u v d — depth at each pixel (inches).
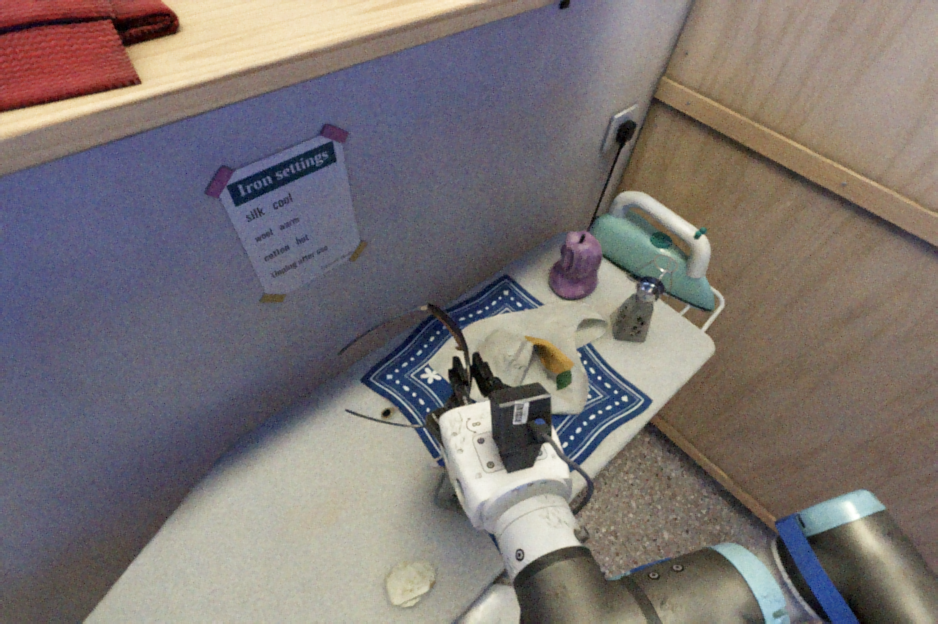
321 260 26.02
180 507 24.88
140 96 9.24
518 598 13.02
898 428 38.90
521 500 14.85
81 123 8.86
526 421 13.87
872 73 29.50
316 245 25.04
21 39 9.02
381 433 28.04
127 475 26.56
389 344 31.86
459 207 31.81
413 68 22.06
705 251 33.67
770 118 34.97
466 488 15.14
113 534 29.09
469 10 13.19
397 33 12.13
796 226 37.26
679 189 43.37
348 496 25.75
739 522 59.65
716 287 45.45
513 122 29.85
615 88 35.67
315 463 26.72
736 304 44.70
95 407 22.13
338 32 11.38
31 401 19.74
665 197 44.88
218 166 18.74
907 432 38.51
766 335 43.90
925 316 33.65
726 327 46.80
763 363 45.60
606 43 31.18
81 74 9.20
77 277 17.78
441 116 25.26
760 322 43.71
